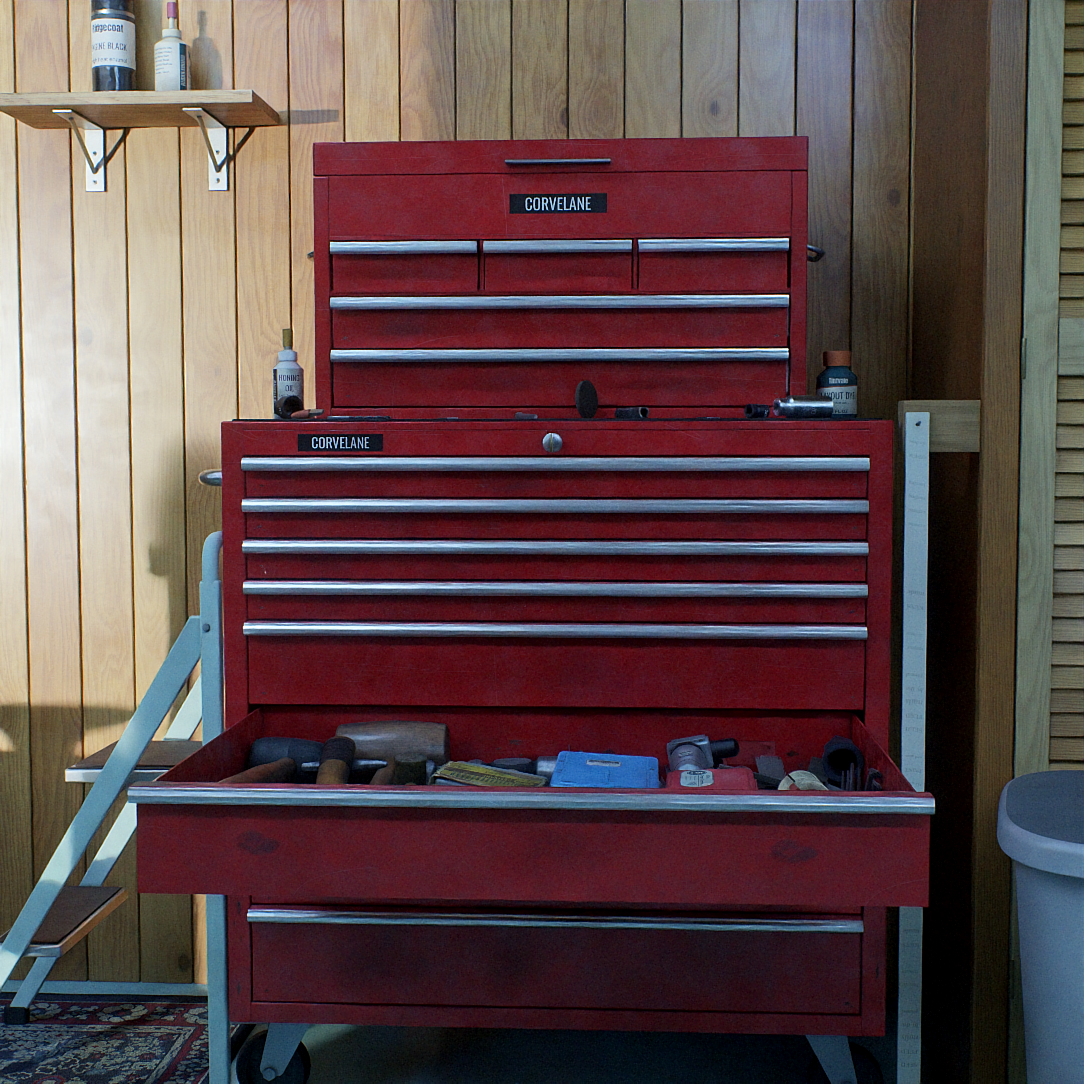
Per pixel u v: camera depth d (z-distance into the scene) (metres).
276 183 2.463
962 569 2.033
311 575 1.973
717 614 1.945
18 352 2.506
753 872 1.509
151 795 1.516
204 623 1.986
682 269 2.047
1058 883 1.568
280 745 1.908
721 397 2.056
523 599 1.959
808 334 2.428
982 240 1.920
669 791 1.499
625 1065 2.225
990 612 1.924
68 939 2.095
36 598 2.532
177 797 1.515
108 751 2.196
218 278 2.479
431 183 2.060
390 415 2.084
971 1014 1.968
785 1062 2.236
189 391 2.494
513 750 1.995
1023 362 1.894
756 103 2.409
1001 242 1.894
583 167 2.047
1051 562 1.912
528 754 1.994
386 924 1.976
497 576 1.959
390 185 2.064
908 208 2.407
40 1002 2.458
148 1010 2.423
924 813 1.474
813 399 1.975
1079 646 1.928
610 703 1.961
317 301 2.080
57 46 2.471
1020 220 1.891
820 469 1.903
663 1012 1.983
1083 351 1.894
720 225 2.041
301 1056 2.080
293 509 1.945
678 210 2.043
